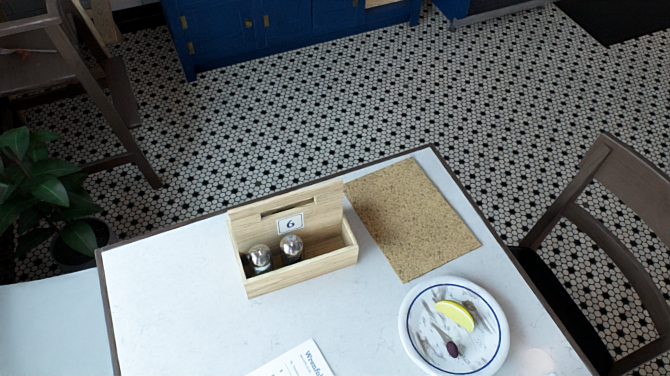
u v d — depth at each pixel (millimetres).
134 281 833
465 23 2394
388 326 796
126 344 769
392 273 853
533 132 2091
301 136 2048
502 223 1811
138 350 764
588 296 1645
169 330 784
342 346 775
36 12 2191
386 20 2478
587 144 2056
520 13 2608
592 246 1761
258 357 761
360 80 2264
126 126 1647
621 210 1858
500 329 779
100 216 1791
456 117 2135
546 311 817
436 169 994
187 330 784
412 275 847
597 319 1597
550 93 2240
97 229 1576
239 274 845
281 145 2016
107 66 1826
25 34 1566
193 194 1859
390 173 980
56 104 2128
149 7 2379
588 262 1722
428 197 947
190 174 1916
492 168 1967
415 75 2293
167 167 1934
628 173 973
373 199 941
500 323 784
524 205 1862
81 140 2008
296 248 781
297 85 2235
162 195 1853
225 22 2077
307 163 1962
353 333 787
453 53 2396
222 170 1931
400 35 2473
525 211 1846
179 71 2274
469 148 2029
